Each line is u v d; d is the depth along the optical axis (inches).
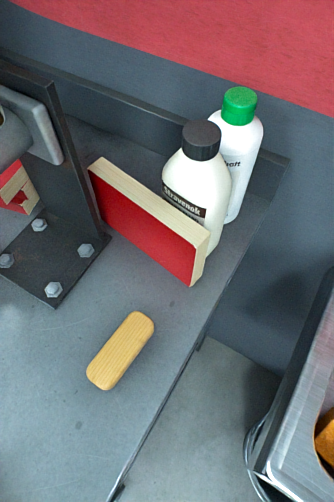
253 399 47.47
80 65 20.88
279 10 12.93
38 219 19.11
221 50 15.38
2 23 21.69
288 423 16.16
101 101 21.44
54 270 17.88
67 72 21.90
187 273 16.59
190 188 13.81
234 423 45.95
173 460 43.74
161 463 43.56
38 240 18.80
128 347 14.87
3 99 11.34
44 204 19.07
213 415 46.45
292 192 19.91
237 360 50.14
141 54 17.86
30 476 13.58
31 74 10.84
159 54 17.29
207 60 16.15
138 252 18.80
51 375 15.54
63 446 14.10
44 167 15.21
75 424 14.53
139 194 15.42
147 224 15.84
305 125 16.12
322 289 22.55
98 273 18.14
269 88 15.61
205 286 17.77
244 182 16.74
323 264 23.63
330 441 17.57
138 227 16.85
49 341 16.32
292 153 17.78
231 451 44.25
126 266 18.36
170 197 15.28
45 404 14.92
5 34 22.32
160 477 42.78
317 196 19.15
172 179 14.25
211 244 17.40
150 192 15.48
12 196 18.13
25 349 16.13
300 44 13.44
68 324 16.75
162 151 22.12
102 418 14.66
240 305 36.61
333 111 14.85
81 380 15.44
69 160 13.45
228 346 50.75
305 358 17.92
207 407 46.96
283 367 45.07
